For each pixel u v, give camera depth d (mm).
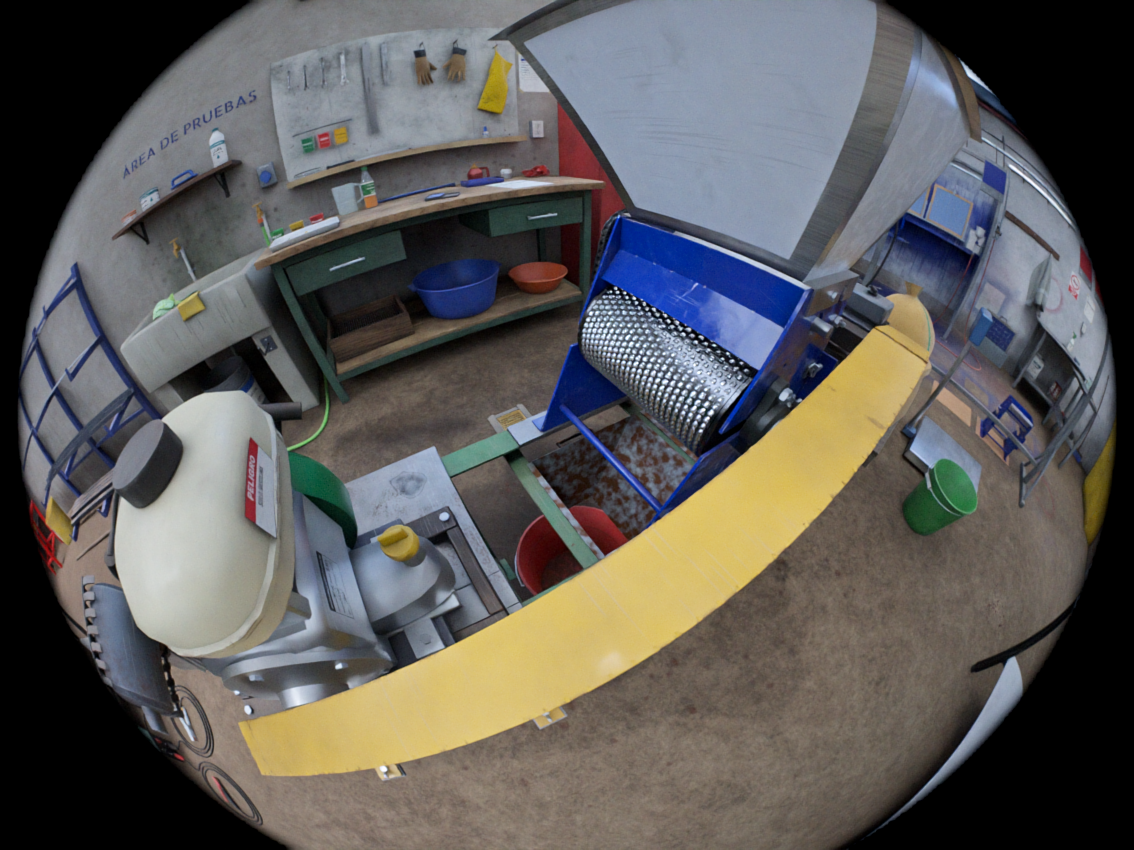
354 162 1197
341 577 253
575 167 1746
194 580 95
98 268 551
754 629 831
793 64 97
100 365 823
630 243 407
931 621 679
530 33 197
